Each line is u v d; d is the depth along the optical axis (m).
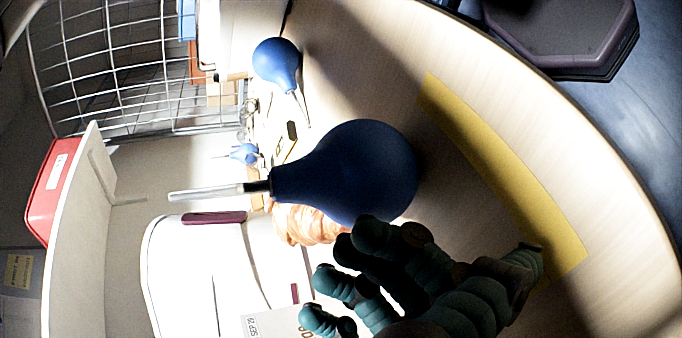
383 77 0.160
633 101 0.354
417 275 0.089
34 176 0.628
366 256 0.106
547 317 0.068
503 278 0.055
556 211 0.069
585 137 0.056
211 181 0.870
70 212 0.417
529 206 0.080
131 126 0.966
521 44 0.525
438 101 0.120
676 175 0.219
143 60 1.312
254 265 0.340
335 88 0.225
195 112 1.111
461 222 0.115
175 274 0.313
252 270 0.333
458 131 0.111
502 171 0.091
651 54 0.236
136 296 0.537
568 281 0.062
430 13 0.112
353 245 0.107
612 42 0.273
